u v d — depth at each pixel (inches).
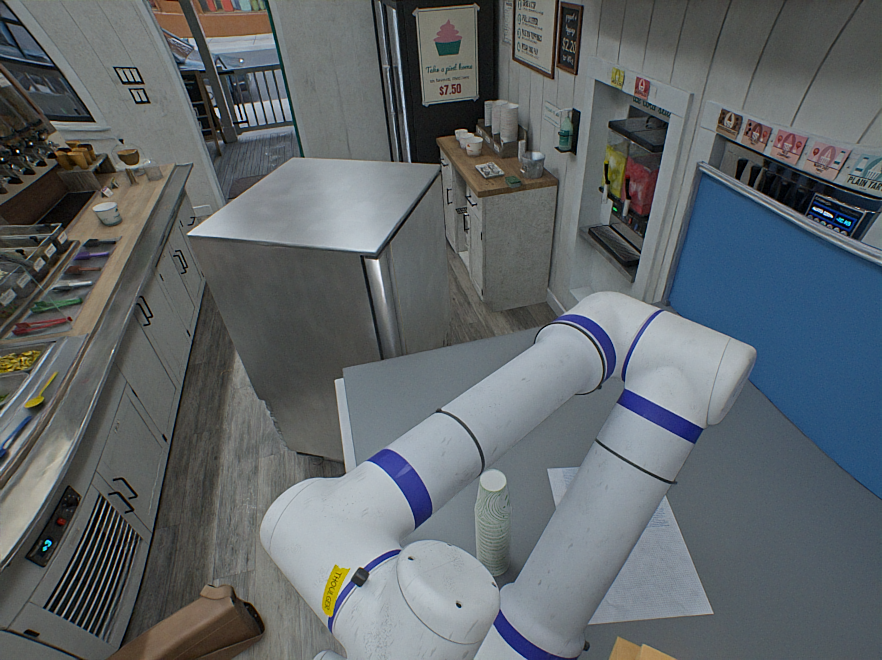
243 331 76.40
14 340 77.38
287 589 80.87
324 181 78.49
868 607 43.41
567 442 57.91
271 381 82.94
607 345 29.54
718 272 65.82
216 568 83.97
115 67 160.98
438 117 144.43
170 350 110.52
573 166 110.47
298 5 162.27
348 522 19.39
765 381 61.64
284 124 271.10
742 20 60.69
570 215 116.77
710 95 67.20
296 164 85.08
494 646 30.33
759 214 57.08
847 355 50.11
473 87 141.72
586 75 97.05
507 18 127.53
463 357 70.31
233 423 109.73
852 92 50.92
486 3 129.11
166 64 163.08
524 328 131.43
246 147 259.40
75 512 66.30
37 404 65.09
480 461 23.75
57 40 156.65
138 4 154.43
